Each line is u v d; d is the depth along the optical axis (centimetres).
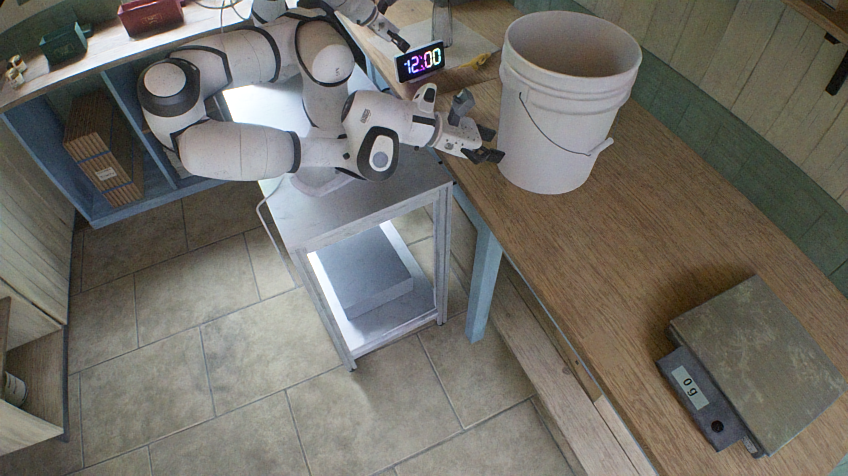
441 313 171.9
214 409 162.1
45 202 186.5
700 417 74.9
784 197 99.9
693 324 83.3
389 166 84.8
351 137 83.6
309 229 102.5
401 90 139.4
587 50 103.7
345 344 149.7
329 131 102.6
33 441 140.2
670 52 116.3
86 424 156.4
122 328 182.2
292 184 111.1
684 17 107.5
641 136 124.9
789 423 70.6
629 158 119.2
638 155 119.9
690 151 121.1
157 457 150.3
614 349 85.8
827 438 72.5
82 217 222.3
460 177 115.4
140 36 171.1
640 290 93.9
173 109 68.1
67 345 175.9
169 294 192.8
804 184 93.1
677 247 100.7
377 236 179.5
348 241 178.1
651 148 121.7
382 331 164.8
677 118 123.1
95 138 185.7
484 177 115.2
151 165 236.5
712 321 83.5
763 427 70.6
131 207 217.9
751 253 99.3
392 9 174.8
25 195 169.9
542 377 144.1
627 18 125.4
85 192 214.5
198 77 72.1
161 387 166.5
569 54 106.6
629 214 106.9
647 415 77.9
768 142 98.8
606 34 97.6
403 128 85.2
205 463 149.6
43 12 165.6
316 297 119.7
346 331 165.0
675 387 78.9
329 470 149.2
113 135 203.9
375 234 180.1
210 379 169.0
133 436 154.5
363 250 175.3
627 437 131.7
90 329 181.7
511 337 152.9
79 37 161.1
